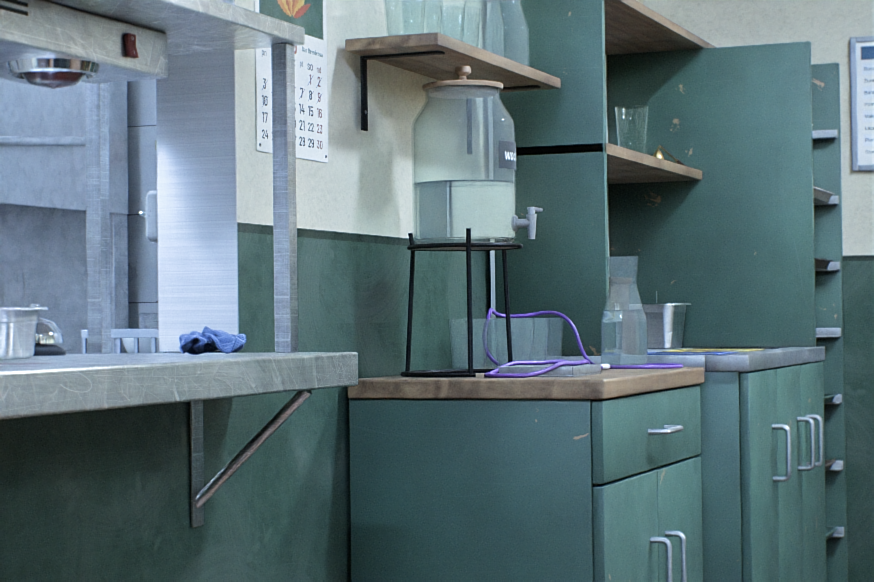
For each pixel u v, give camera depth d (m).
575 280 3.438
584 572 2.739
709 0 4.558
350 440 2.884
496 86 2.964
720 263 4.125
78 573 2.184
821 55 4.454
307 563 2.764
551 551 2.759
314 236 2.807
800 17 4.474
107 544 2.245
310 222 2.794
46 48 2.141
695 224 4.147
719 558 3.332
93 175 2.613
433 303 3.257
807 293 4.052
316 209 2.815
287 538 2.703
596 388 2.726
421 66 3.078
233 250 2.564
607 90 4.226
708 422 3.342
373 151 3.022
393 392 2.848
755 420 3.361
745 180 4.105
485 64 3.065
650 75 4.189
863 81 4.408
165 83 2.607
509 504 2.784
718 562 3.333
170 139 2.603
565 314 3.445
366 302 2.985
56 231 5.114
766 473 3.445
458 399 2.816
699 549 3.277
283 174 2.500
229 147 2.568
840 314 4.402
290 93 2.507
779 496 3.555
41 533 2.114
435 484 2.830
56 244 5.114
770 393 3.492
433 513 2.830
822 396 4.018
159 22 2.316
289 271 2.496
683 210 4.157
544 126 3.463
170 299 2.601
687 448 3.209
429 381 2.826
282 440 2.693
